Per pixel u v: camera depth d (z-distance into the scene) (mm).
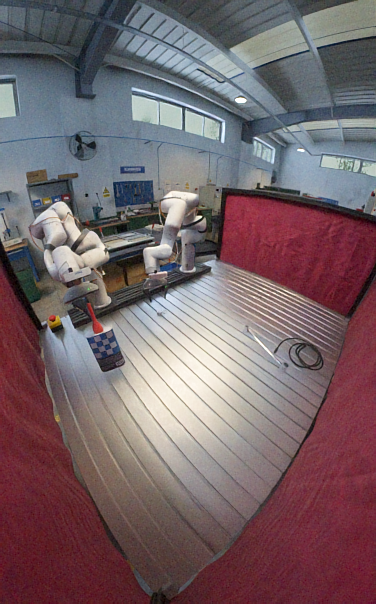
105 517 297
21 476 189
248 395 604
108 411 563
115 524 286
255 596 86
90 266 813
